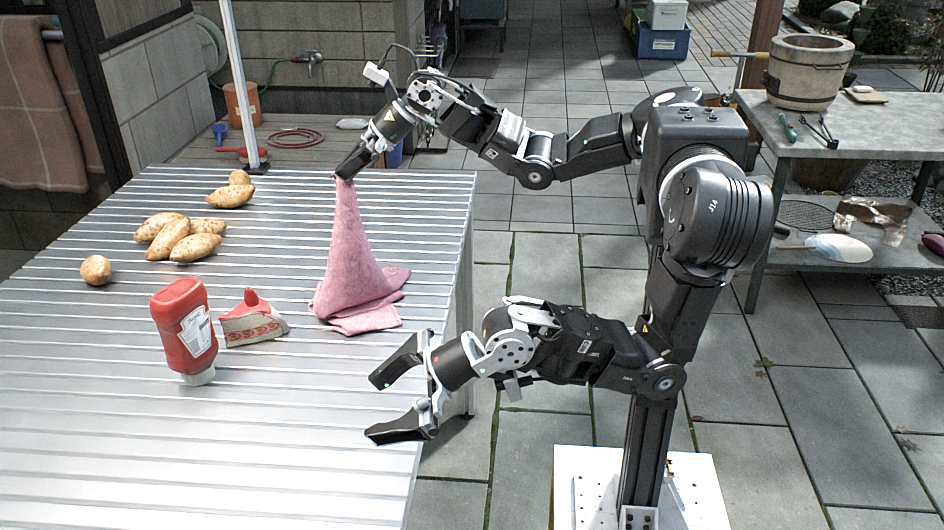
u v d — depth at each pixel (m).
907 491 1.916
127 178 2.226
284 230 1.536
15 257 3.075
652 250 1.002
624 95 4.981
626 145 1.043
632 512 1.206
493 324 0.801
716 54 3.317
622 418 2.171
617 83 5.237
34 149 2.588
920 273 2.489
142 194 1.703
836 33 6.417
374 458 0.953
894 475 1.965
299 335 1.196
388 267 1.382
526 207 3.451
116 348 1.180
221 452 0.965
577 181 3.711
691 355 0.863
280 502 0.890
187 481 0.922
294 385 1.084
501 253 3.062
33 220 3.044
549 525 1.517
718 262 0.772
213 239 1.427
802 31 6.548
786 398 2.242
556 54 5.986
